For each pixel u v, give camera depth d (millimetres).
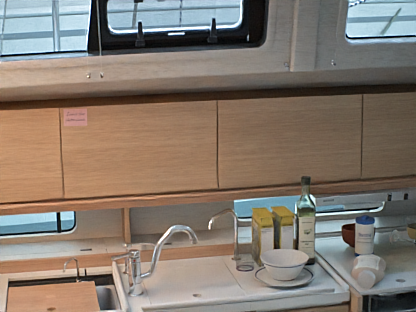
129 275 2328
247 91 2892
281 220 2536
